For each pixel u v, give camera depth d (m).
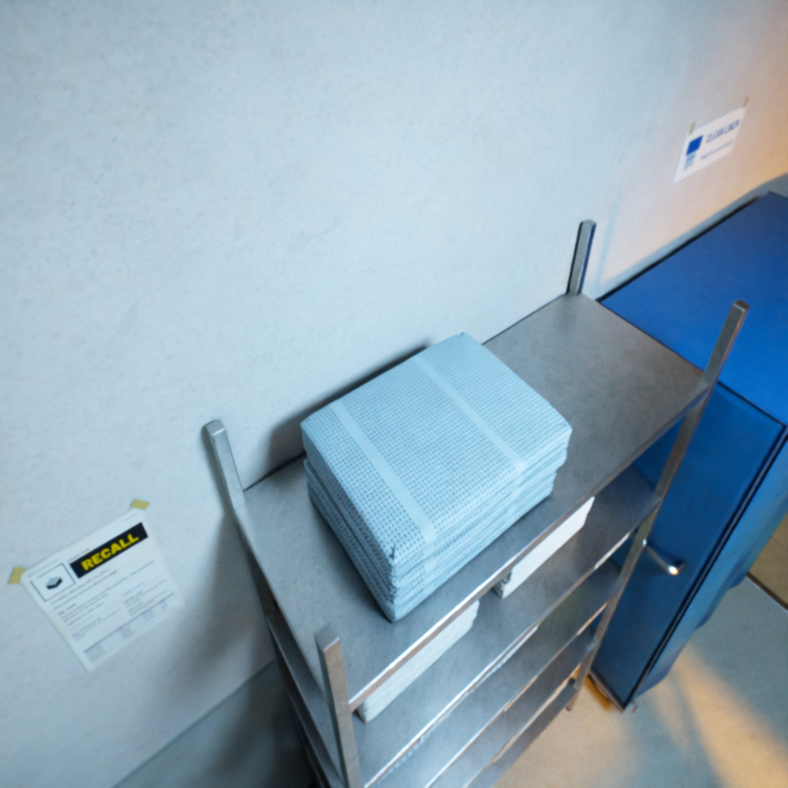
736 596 2.638
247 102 0.748
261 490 1.082
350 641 0.873
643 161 1.453
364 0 0.781
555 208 1.307
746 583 2.680
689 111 1.479
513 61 1.008
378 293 1.075
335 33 0.778
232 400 0.976
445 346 1.091
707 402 1.282
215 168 0.764
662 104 1.381
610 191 1.422
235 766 1.641
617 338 1.359
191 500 1.028
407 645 0.866
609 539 1.400
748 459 1.341
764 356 1.387
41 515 0.851
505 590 1.284
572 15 1.045
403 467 0.883
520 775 2.175
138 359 0.828
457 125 0.997
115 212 0.711
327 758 1.421
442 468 0.882
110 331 0.781
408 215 1.027
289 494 1.073
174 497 0.999
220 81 0.714
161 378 0.867
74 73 0.617
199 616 1.204
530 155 1.160
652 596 1.796
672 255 1.724
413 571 0.832
